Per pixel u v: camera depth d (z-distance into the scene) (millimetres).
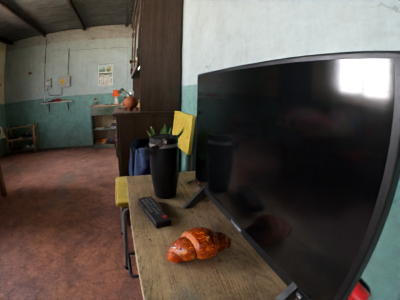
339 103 224
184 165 1527
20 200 1822
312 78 260
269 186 376
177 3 1308
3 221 1416
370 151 189
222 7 801
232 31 752
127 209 1104
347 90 210
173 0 1293
